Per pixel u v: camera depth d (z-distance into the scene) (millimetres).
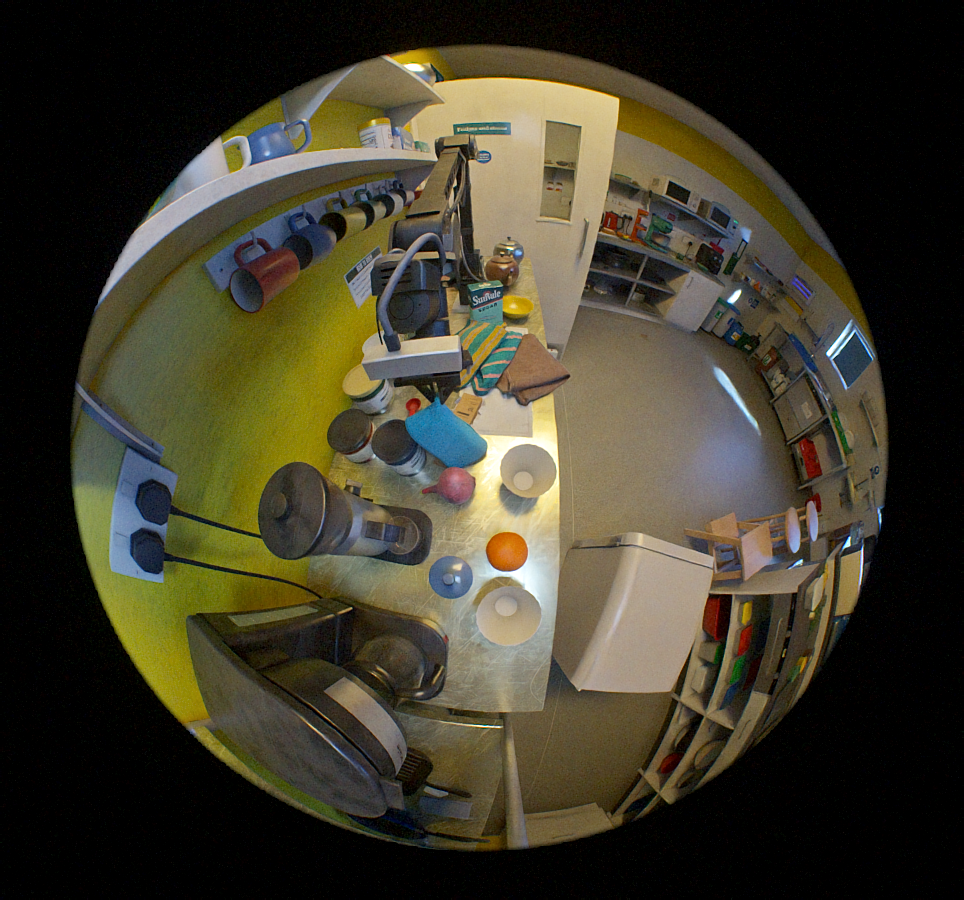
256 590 251
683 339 2032
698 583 515
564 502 1336
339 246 380
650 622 490
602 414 1587
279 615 197
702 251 1227
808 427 935
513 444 521
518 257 852
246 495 268
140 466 69
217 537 197
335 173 157
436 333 262
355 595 388
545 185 1329
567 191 1342
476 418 550
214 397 198
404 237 187
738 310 1617
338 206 295
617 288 2242
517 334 586
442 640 324
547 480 432
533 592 388
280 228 194
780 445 1362
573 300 1274
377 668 210
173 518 122
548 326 1507
